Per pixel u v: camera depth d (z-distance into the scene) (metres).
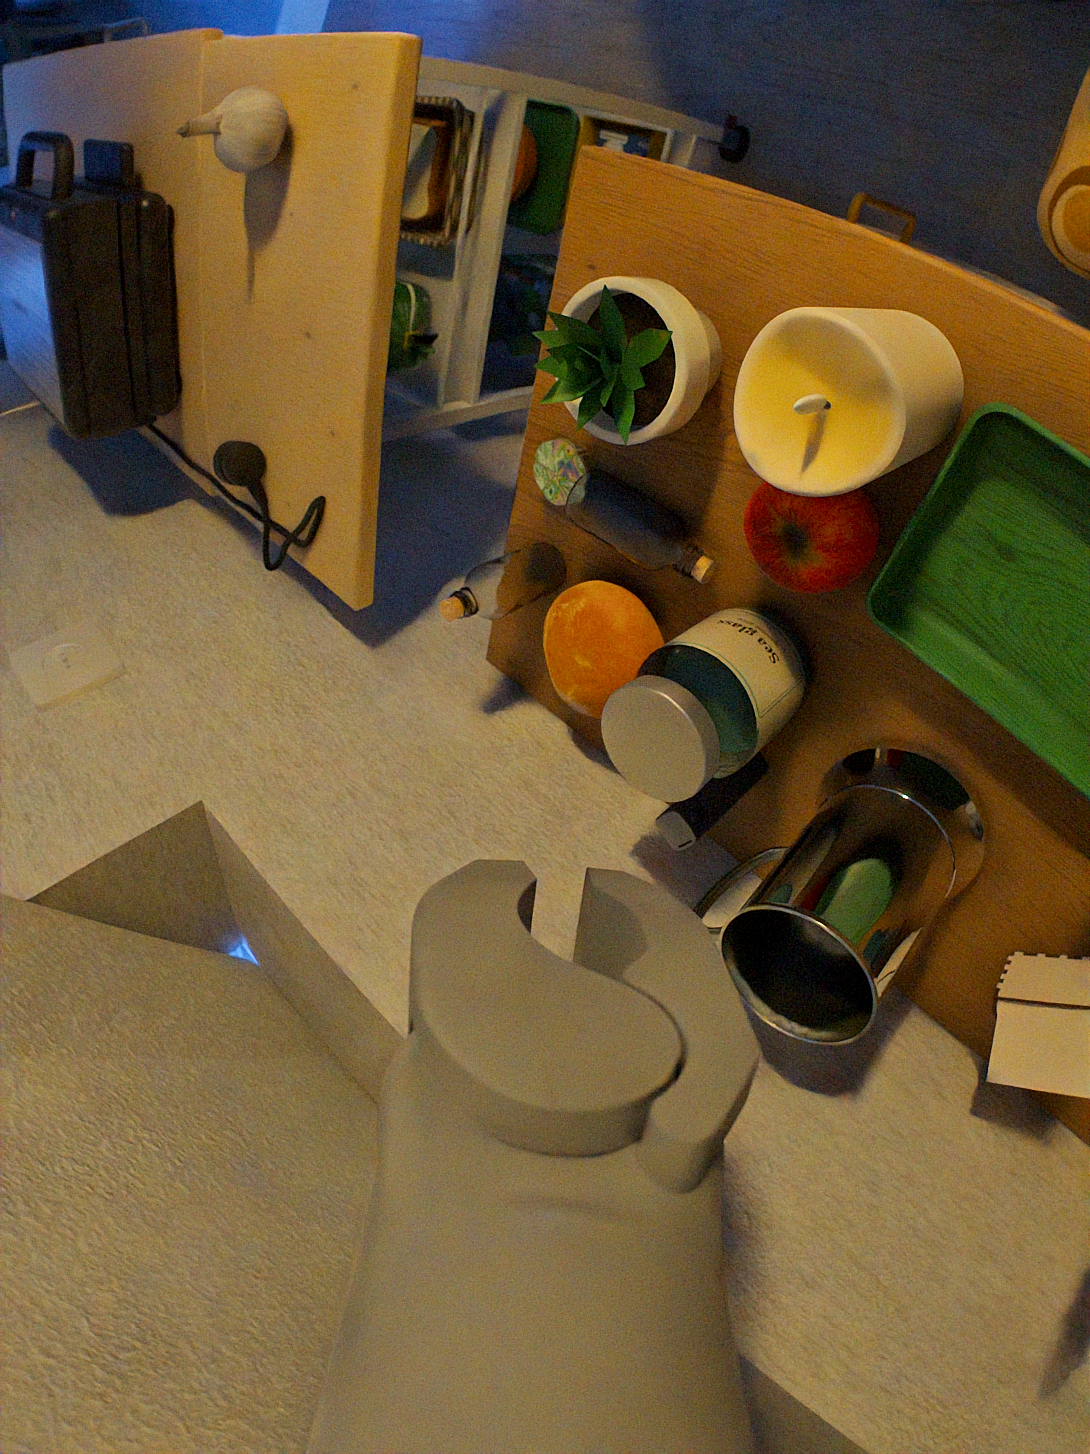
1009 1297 0.342
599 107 0.696
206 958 0.564
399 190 0.367
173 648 0.599
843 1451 0.299
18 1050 0.289
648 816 0.569
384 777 0.548
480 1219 0.096
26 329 0.547
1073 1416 0.287
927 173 0.779
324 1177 0.417
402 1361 0.075
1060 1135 0.425
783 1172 0.392
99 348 0.529
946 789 0.380
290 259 0.438
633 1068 0.119
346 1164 0.453
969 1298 0.342
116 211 0.464
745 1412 0.078
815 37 0.763
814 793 0.472
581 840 0.542
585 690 0.494
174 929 0.560
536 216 1.053
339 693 0.599
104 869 0.460
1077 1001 0.348
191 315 0.561
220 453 0.556
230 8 1.428
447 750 0.578
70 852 0.448
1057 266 0.731
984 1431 0.284
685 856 0.549
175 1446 0.173
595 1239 0.092
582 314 0.369
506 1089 0.111
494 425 1.025
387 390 0.904
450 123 0.673
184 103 0.436
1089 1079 0.327
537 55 1.038
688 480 0.433
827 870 0.341
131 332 0.546
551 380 0.466
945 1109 0.432
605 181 0.368
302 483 0.550
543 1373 0.071
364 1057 0.516
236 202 0.449
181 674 0.580
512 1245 0.090
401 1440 0.063
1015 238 0.749
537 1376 0.070
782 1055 0.447
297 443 0.530
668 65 0.916
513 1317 0.079
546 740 0.606
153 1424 0.175
